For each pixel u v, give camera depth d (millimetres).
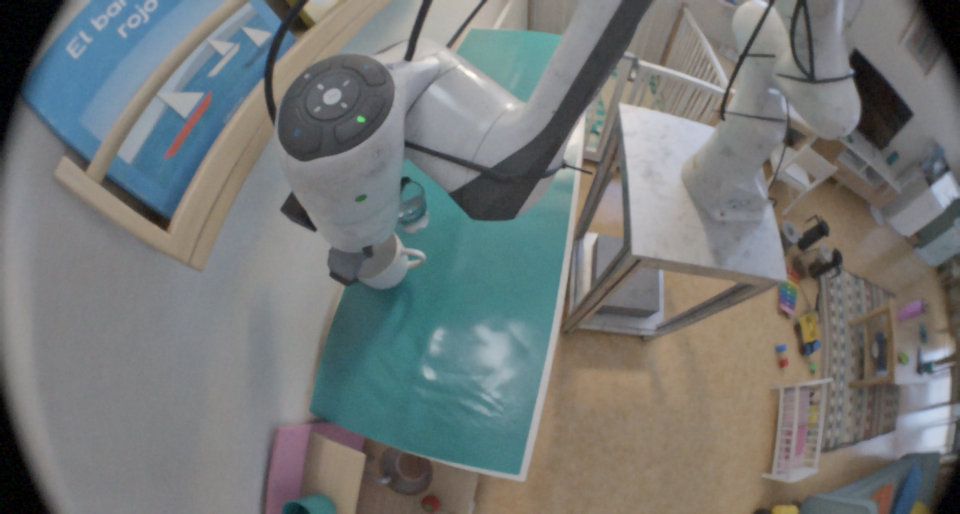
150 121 113
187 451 201
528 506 998
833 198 1407
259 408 342
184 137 146
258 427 337
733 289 620
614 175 1490
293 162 142
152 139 119
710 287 1259
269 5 197
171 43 103
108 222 115
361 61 141
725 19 1121
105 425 96
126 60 72
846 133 190
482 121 198
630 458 1037
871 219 1324
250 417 322
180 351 211
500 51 735
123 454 108
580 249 1198
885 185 988
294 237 391
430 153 212
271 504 315
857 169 1142
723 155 424
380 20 419
